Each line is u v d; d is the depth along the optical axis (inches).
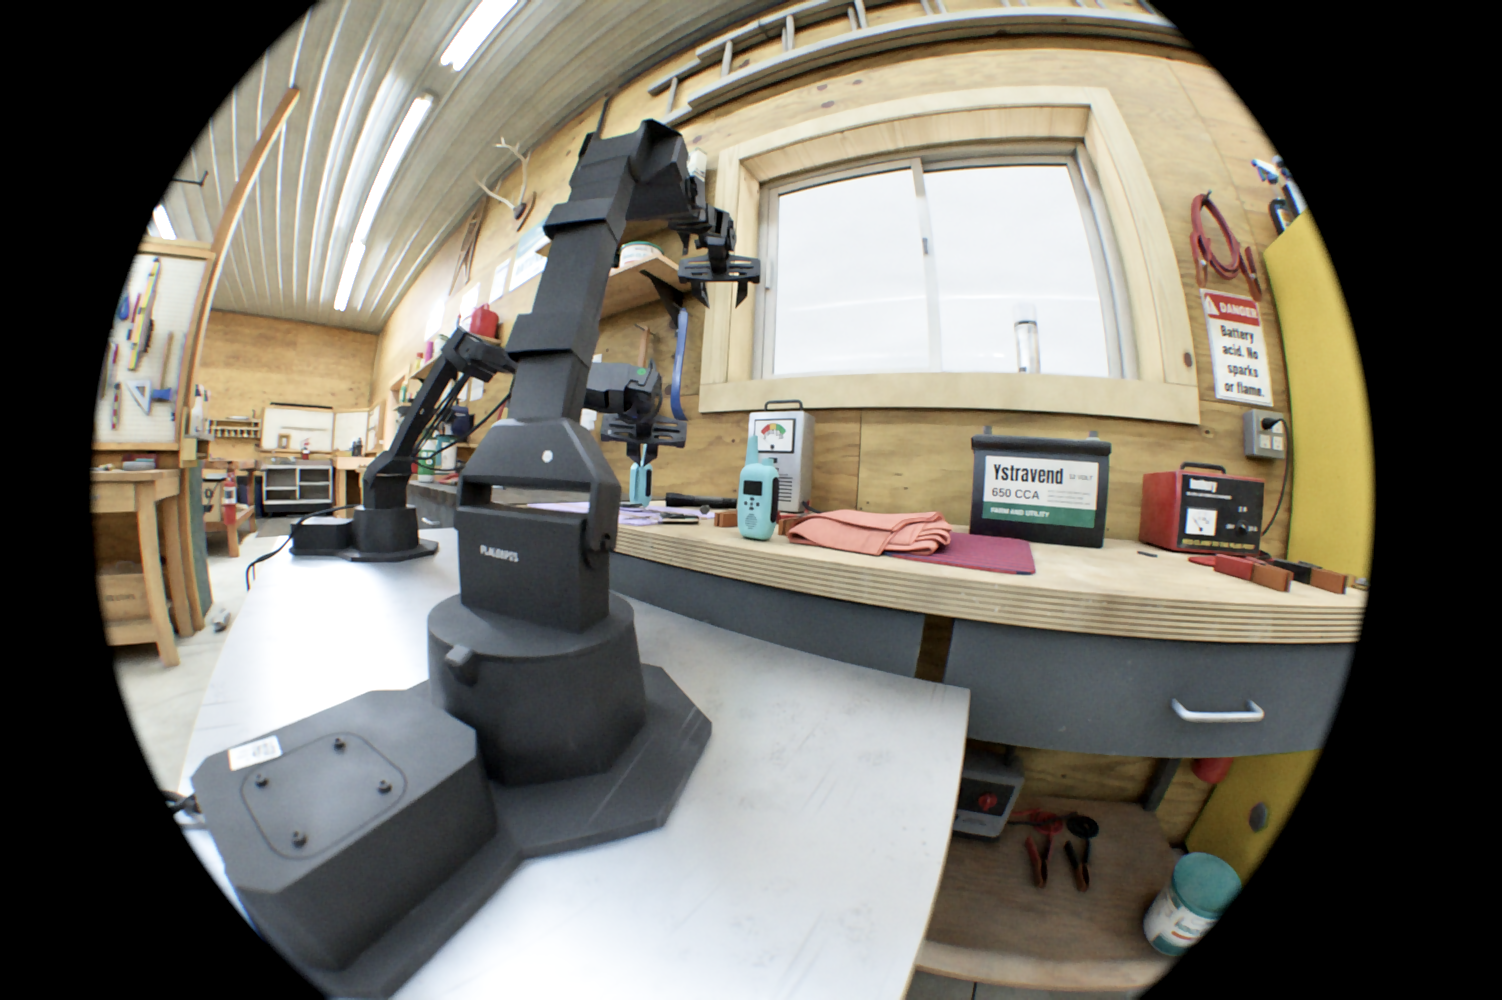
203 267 26.87
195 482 39.01
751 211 48.63
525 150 81.52
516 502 31.34
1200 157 13.94
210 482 65.96
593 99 66.21
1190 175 15.58
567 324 7.92
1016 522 22.96
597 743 6.61
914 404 34.94
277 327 141.16
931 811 5.93
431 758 4.09
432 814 3.43
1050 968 8.82
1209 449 19.64
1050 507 21.55
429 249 123.78
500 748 5.60
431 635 6.12
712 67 47.97
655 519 24.85
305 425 169.91
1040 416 29.16
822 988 2.63
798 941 3.45
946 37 26.62
